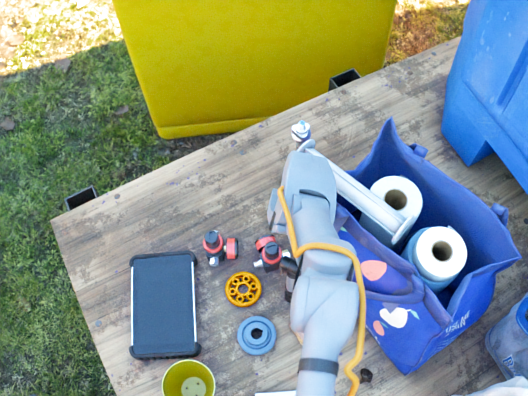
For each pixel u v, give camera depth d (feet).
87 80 6.878
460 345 3.184
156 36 4.762
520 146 2.975
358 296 1.785
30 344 5.187
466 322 2.889
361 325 1.781
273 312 3.379
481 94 3.136
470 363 3.119
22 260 5.651
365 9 4.652
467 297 2.646
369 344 3.239
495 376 3.058
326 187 2.497
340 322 1.737
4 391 4.944
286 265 2.829
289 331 3.313
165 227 3.706
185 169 3.923
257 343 3.192
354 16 4.729
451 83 3.802
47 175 6.189
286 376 3.174
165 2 4.399
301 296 1.783
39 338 5.234
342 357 3.211
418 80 4.223
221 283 3.491
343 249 1.967
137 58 5.001
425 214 3.267
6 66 7.108
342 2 4.562
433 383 3.081
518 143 2.983
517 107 2.841
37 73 7.014
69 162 6.203
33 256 5.660
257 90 5.624
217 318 3.378
